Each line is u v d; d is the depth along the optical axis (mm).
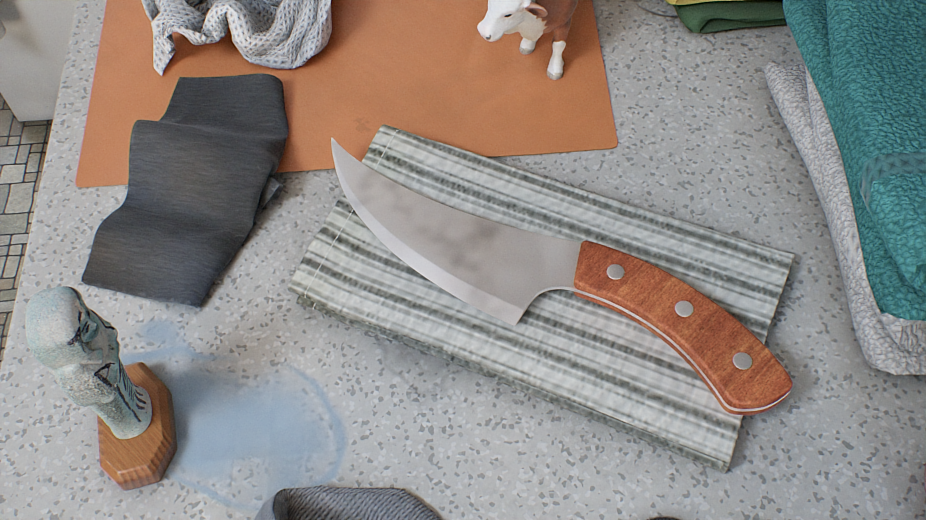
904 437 481
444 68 617
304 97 609
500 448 485
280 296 536
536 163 577
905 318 443
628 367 490
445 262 518
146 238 546
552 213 542
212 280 536
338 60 624
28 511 478
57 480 485
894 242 436
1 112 1761
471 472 479
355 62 623
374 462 483
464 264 517
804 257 537
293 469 483
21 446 495
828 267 533
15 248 1605
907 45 487
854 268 489
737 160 573
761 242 543
